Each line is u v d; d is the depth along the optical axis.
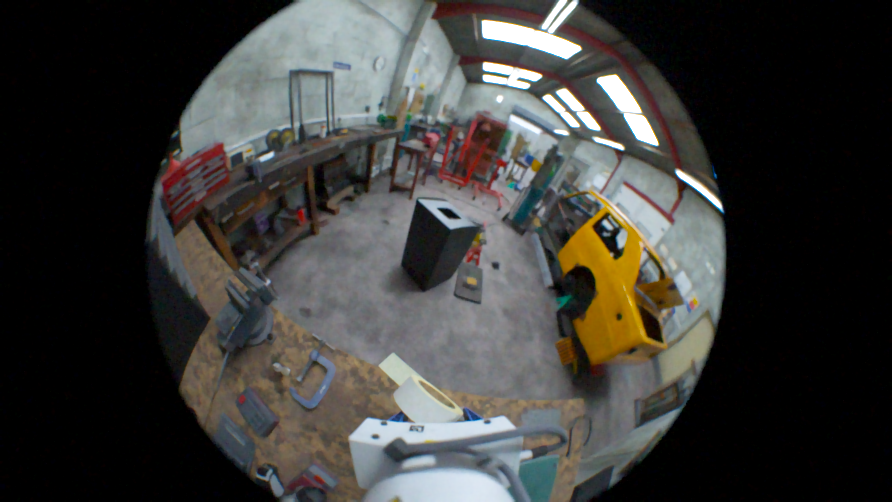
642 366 1.583
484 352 1.430
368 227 2.108
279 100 0.849
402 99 2.747
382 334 1.311
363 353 1.157
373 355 1.172
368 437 0.077
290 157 0.983
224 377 0.180
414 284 1.743
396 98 2.617
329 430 0.248
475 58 3.793
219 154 0.436
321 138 1.471
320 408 0.281
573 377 1.370
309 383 0.315
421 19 1.309
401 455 0.055
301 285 1.334
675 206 1.807
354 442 0.070
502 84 7.161
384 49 1.520
